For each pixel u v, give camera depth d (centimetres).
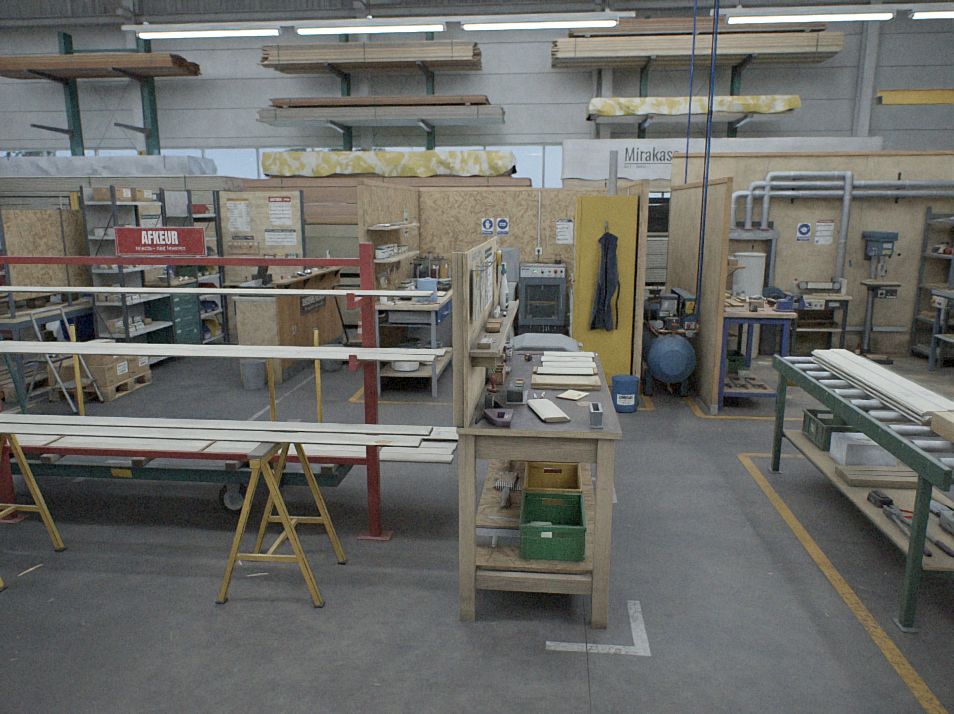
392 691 277.1
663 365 672.5
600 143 1008.0
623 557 383.1
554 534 352.8
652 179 1009.7
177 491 472.8
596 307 655.4
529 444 306.1
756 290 863.7
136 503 453.7
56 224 727.8
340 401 692.2
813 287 866.9
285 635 313.5
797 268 900.1
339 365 823.2
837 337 912.5
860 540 402.3
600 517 307.2
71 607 335.6
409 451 432.7
